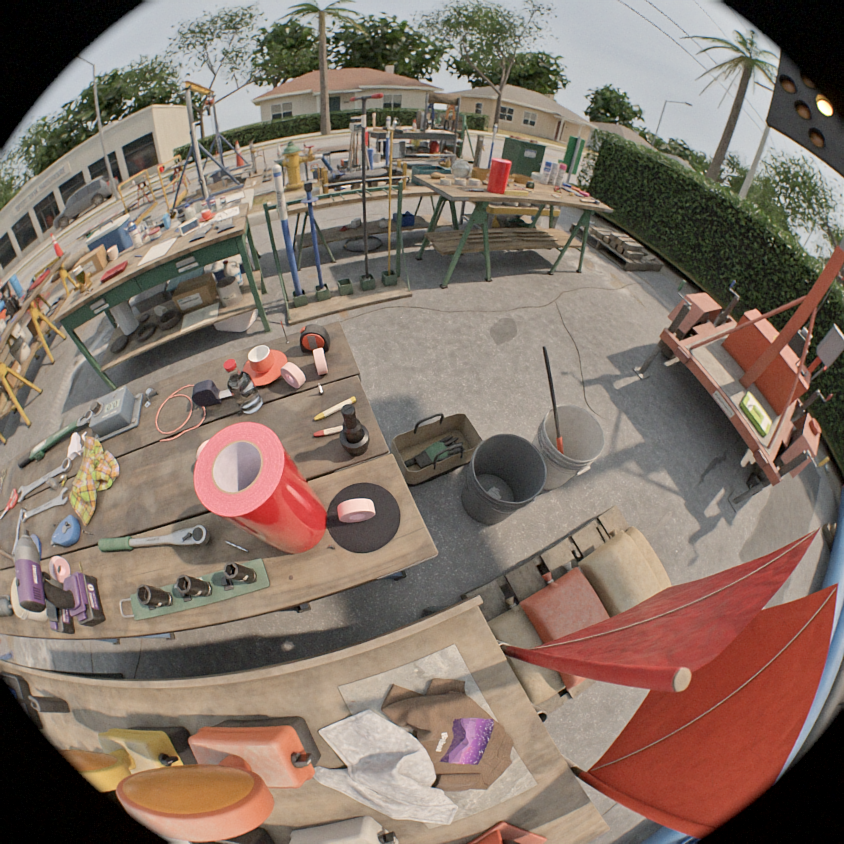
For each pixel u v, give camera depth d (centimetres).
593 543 124.4
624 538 109.8
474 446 158.7
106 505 51.1
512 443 131.0
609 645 34.1
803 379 119.3
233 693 32.1
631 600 92.2
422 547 58.3
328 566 54.2
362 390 79.3
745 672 23.0
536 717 34.7
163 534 51.3
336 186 213.2
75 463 54.7
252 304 185.6
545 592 98.6
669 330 175.1
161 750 15.0
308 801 20.9
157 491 56.7
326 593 51.1
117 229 129.0
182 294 168.5
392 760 27.6
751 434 129.0
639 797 15.2
